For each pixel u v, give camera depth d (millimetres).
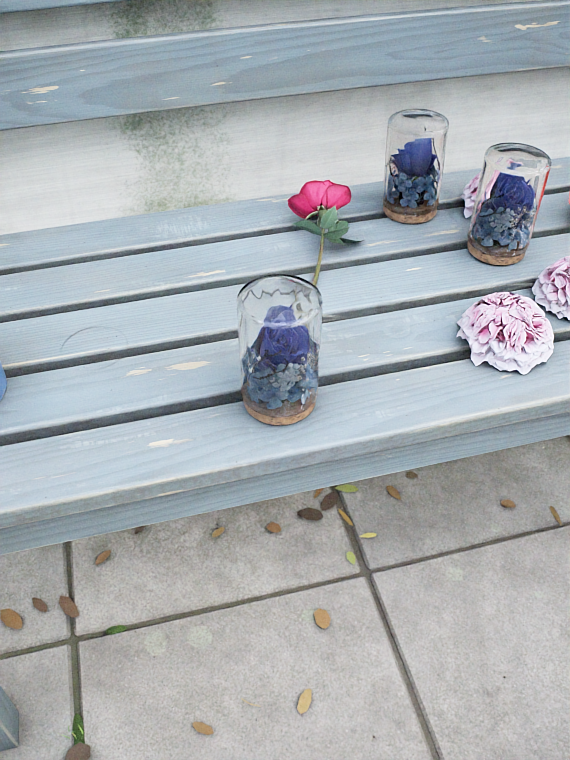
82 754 833
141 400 619
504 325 638
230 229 811
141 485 557
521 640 933
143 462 570
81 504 554
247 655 924
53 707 877
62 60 720
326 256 771
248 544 1043
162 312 705
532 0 867
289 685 896
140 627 956
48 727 859
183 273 751
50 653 926
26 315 715
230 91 779
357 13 828
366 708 874
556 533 1051
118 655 926
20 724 862
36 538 600
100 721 866
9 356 661
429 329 683
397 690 889
